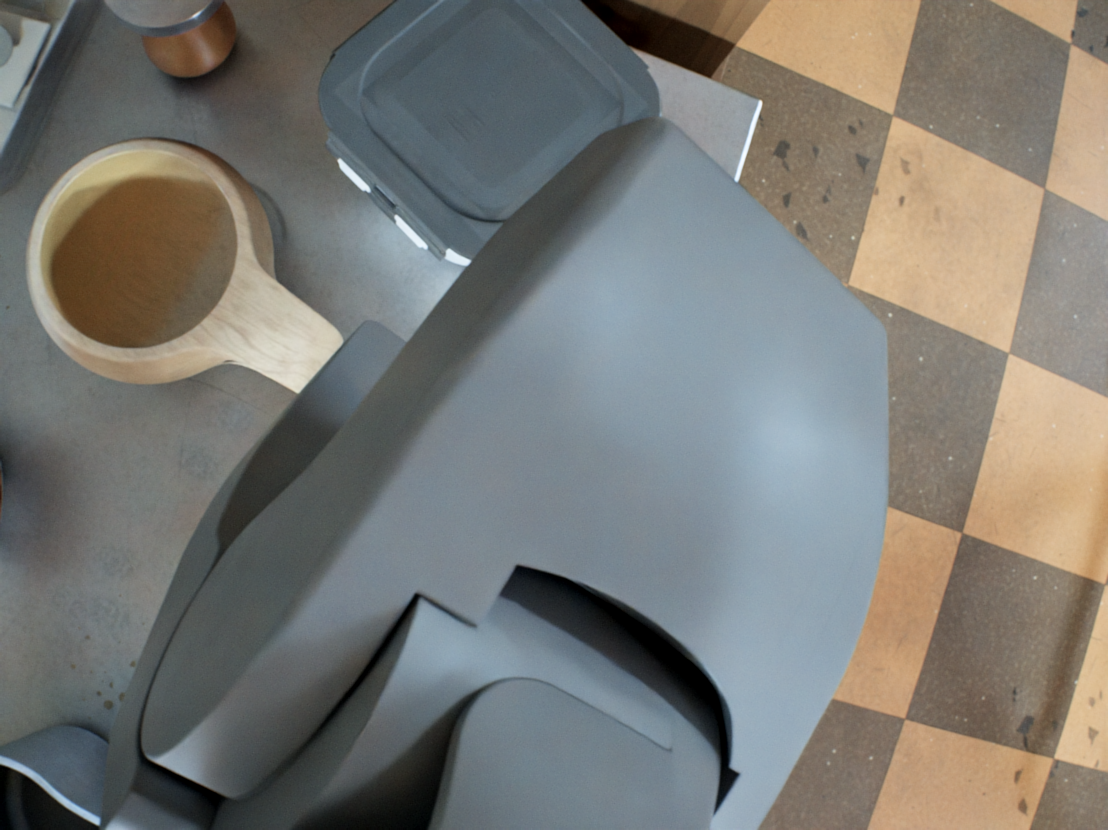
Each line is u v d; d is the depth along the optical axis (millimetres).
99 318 432
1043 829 1472
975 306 1524
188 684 126
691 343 137
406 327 481
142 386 459
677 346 135
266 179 477
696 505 134
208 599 143
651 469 131
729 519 137
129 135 467
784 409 145
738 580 138
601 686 131
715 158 514
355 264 480
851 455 153
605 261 131
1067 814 1481
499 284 127
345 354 205
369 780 110
